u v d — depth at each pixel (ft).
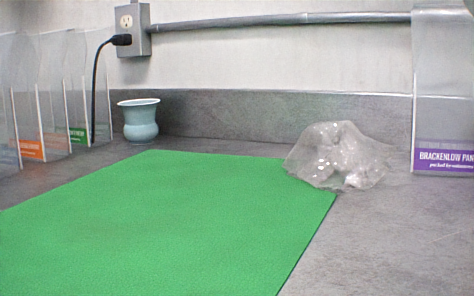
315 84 2.538
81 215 1.571
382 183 1.826
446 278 1.031
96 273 1.141
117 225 1.478
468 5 0.468
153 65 3.022
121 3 3.034
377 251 1.225
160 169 2.162
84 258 1.229
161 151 2.534
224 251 1.271
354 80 2.428
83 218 1.542
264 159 2.274
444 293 0.964
